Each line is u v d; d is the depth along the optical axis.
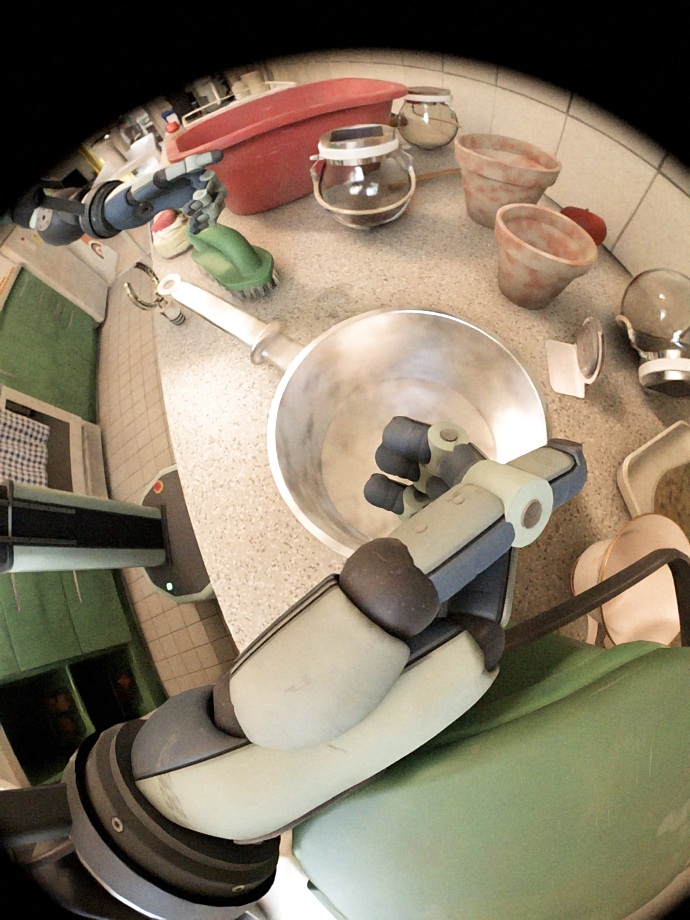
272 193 0.256
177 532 0.981
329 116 0.152
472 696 0.055
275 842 0.056
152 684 1.172
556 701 0.064
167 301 0.244
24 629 0.620
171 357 0.282
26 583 0.689
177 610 1.231
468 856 0.055
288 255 0.274
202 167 0.109
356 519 0.242
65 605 0.841
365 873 0.057
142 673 1.108
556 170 0.137
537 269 0.175
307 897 0.144
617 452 0.224
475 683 0.054
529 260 0.170
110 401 1.368
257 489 0.258
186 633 1.221
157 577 0.984
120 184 0.104
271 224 0.283
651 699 0.052
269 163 0.203
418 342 0.198
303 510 0.171
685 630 0.094
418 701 0.050
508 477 0.053
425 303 0.251
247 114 0.180
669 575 0.161
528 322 0.239
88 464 1.137
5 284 0.522
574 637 0.221
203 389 0.272
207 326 0.279
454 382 0.228
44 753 0.683
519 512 0.052
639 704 0.053
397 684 0.051
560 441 0.060
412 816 0.058
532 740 0.056
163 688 1.223
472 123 0.205
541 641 0.125
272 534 0.254
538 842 0.052
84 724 0.731
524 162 0.168
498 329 0.242
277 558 0.253
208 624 1.209
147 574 0.991
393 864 0.057
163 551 0.956
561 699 0.063
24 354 0.763
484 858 0.054
